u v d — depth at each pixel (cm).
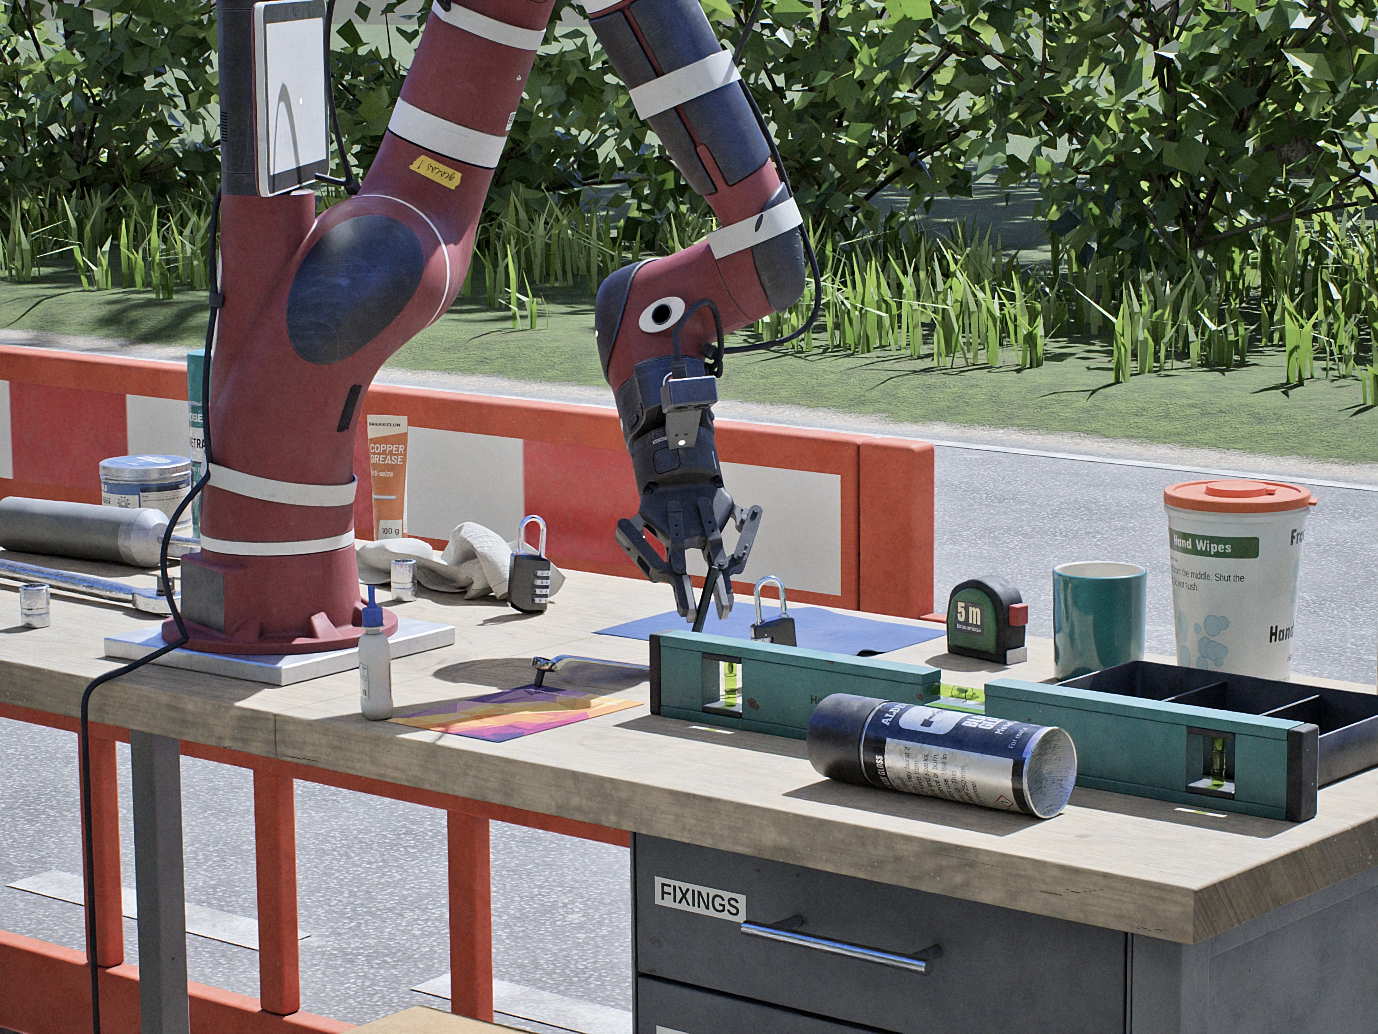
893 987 257.2
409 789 404.3
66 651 313.6
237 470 303.9
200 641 304.3
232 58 301.5
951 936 253.1
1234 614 283.7
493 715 285.9
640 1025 273.9
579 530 381.5
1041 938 248.0
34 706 308.1
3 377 440.9
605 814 265.9
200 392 366.5
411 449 396.3
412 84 319.6
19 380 438.9
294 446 302.6
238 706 291.0
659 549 374.4
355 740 282.4
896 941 256.4
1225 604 283.7
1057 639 295.8
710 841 259.5
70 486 435.2
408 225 306.1
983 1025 252.3
